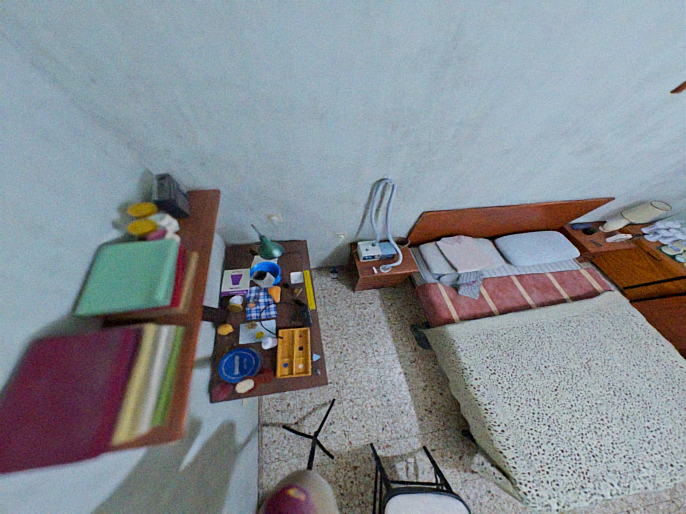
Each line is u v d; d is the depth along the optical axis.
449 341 1.293
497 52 0.589
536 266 1.624
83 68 0.511
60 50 0.478
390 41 0.537
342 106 0.671
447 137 0.831
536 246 1.578
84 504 0.438
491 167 1.026
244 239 1.365
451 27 0.527
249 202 1.039
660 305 1.742
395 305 1.915
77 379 0.363
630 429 1.066
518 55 0.602
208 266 0.647
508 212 1.415
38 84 0.488
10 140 0.423
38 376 0.361
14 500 0.350
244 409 1.217
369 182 1.015
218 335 1.033
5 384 0.362
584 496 0.920
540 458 0.994
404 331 1.789
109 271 0.514
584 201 1.409
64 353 0.383
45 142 0.482
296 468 1.304
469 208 1.331
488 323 1.311
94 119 0.611
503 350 1.257
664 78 0.720
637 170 1.206
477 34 0.546
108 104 0.586
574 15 0.536
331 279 2.041
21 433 0.320
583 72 0.668
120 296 0.483
